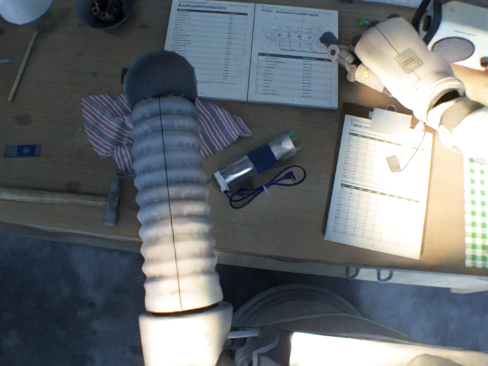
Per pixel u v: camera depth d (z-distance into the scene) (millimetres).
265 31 1121
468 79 1102
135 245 1695
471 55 1037
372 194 1007
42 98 1078
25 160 1030
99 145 1036
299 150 1041
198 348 553
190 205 608
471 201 1006
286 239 981
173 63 653
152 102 637
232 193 1010
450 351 606
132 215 994
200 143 661
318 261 975
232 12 1137
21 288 1813
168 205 600
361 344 610
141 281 1829
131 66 666
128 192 1009
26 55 1102
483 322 1781
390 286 1828
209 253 613
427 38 996
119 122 1025
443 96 723
